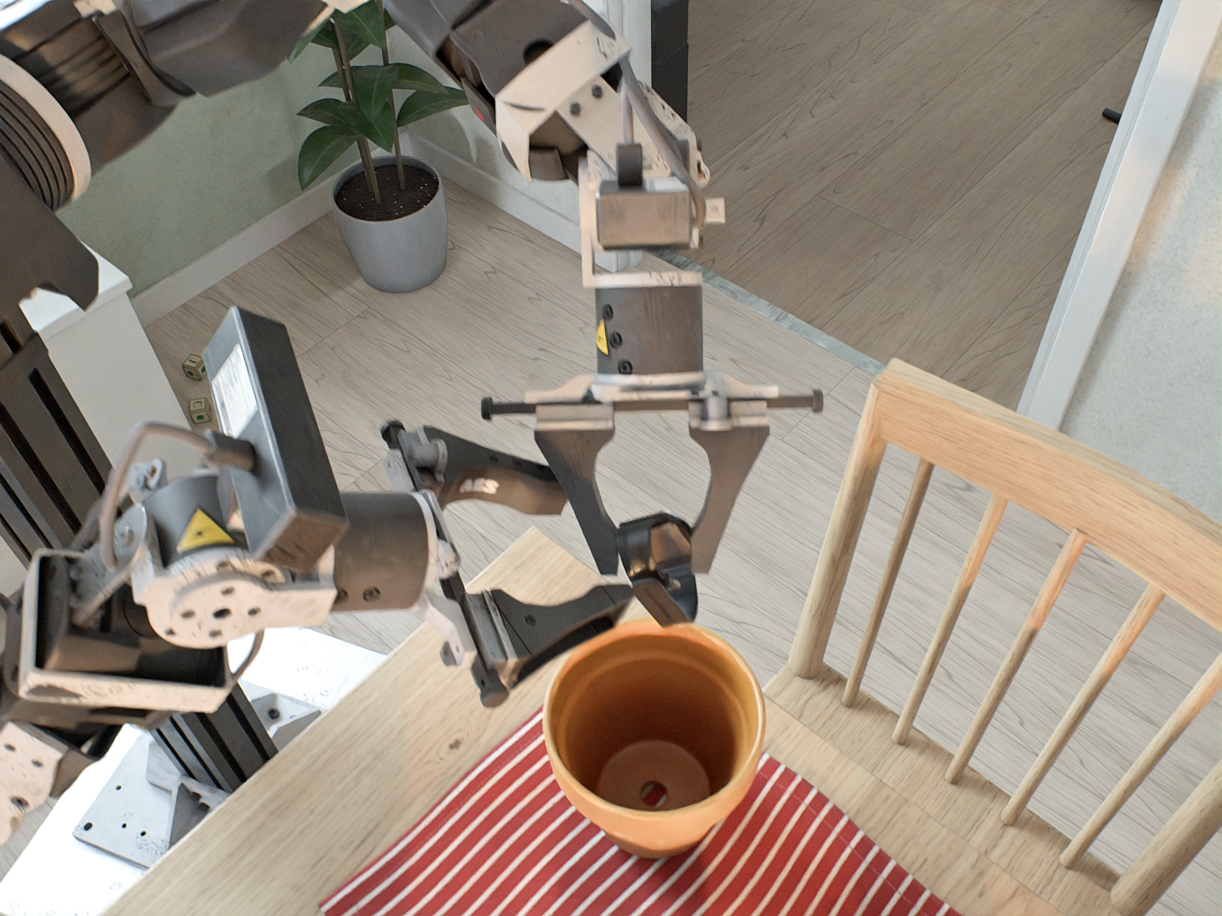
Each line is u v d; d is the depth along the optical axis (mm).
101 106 647
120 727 557
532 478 606
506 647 507
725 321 2213
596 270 2321
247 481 436
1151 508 821
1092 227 1543
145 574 458
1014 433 867
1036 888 1058
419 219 2158
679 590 646
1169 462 1657
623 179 505
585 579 942
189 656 529
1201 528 802
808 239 2364
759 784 820
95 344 1678
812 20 2918
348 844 804
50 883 1070
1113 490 838
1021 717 1660
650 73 2064
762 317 2217
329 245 2397
